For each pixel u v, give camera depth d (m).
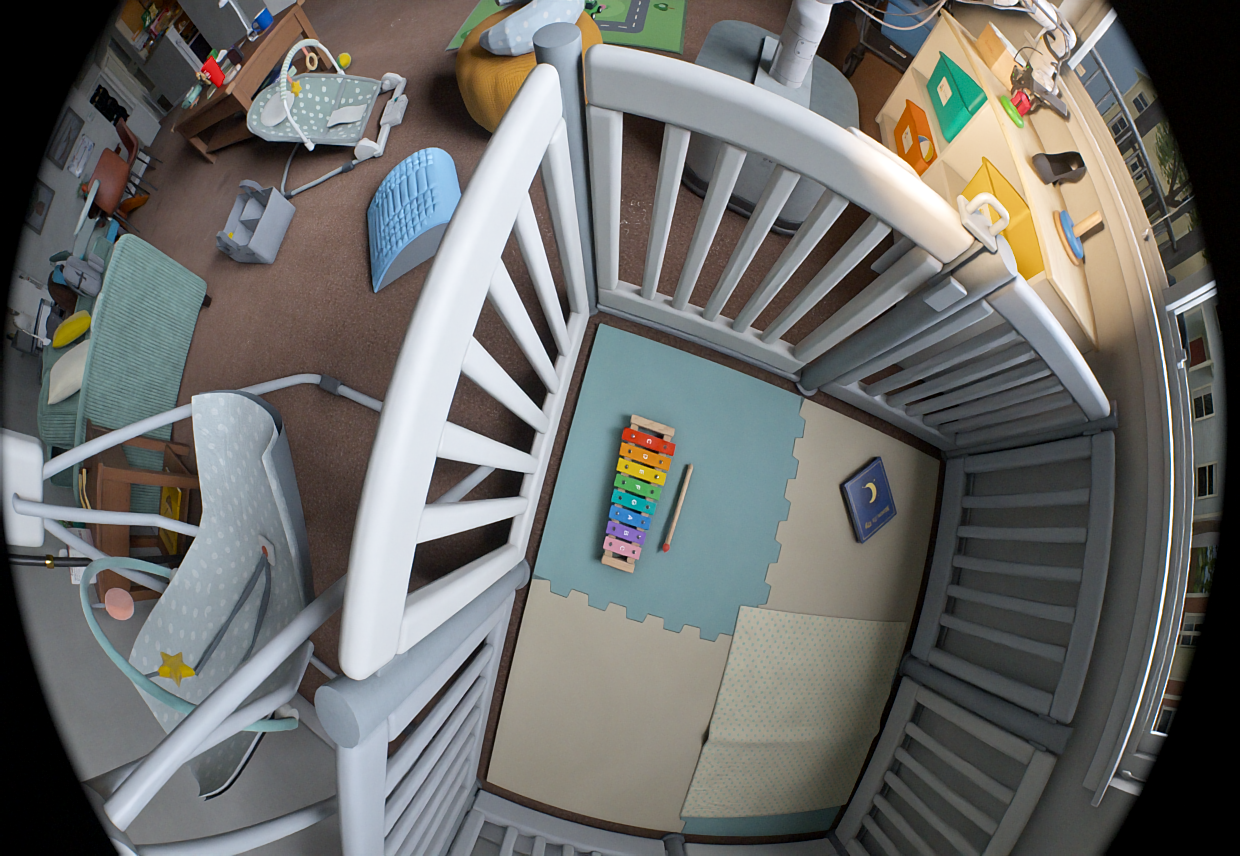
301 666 0.358
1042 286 0.352
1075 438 0.363
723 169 0.394
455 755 0.537
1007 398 0.482
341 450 0.867
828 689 0.775
